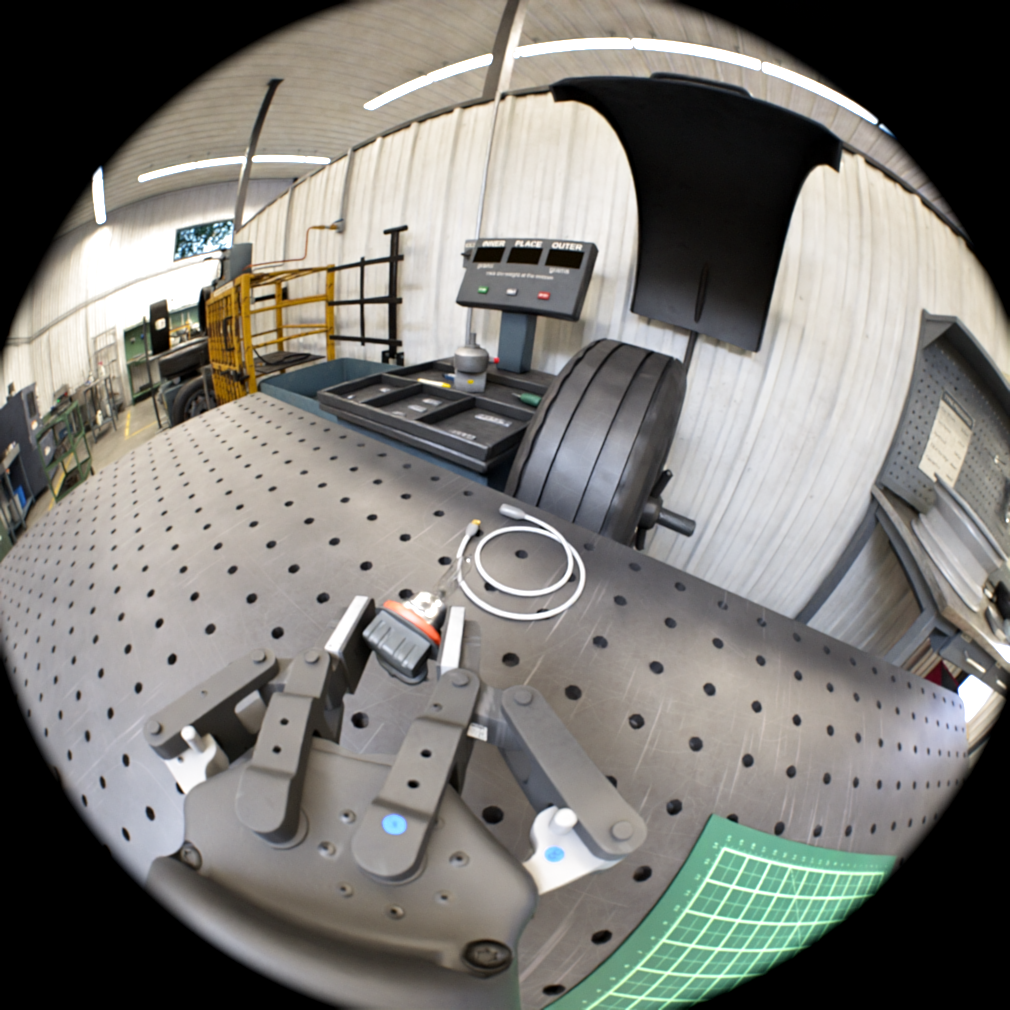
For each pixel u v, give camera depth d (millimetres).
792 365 736
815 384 711
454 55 1082
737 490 1018
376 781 56
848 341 574
